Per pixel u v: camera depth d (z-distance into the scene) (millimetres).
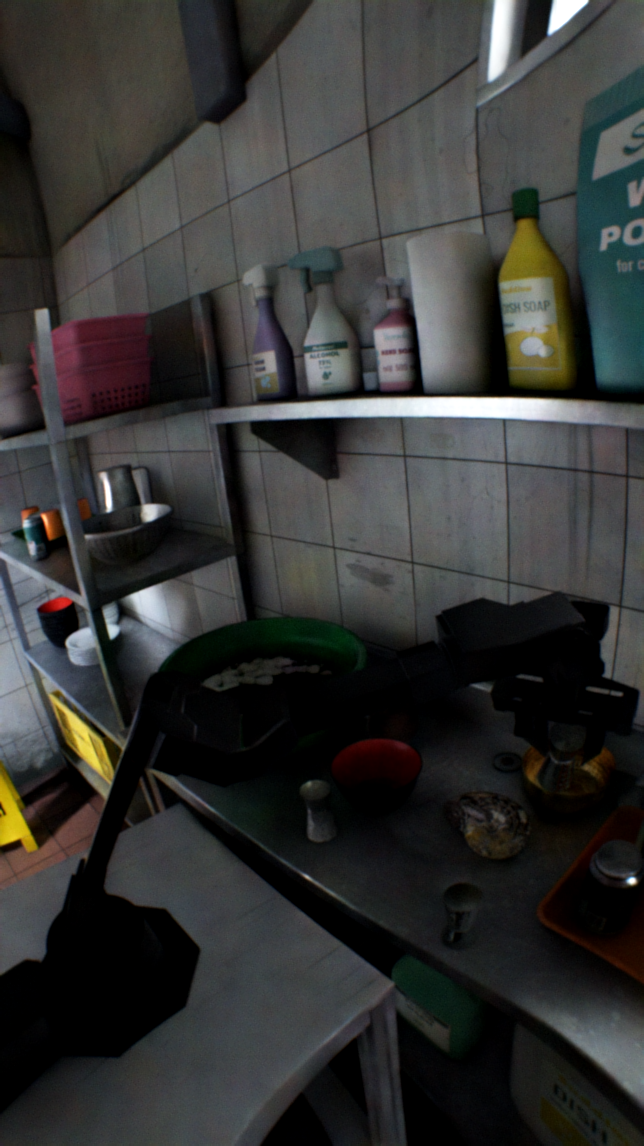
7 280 1661
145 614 2040
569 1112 700
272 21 836
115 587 1203
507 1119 805
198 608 1730
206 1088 461
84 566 1136
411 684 449
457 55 658
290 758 975
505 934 608
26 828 1710
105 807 467
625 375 561
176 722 427
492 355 696
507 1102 822
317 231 937
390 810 839
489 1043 900
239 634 1228
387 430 1009
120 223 1370
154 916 662
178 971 578
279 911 675
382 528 1101
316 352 901
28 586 2002
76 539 1112
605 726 505
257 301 981
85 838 1794
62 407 1230
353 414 792
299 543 1291
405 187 779
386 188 803
